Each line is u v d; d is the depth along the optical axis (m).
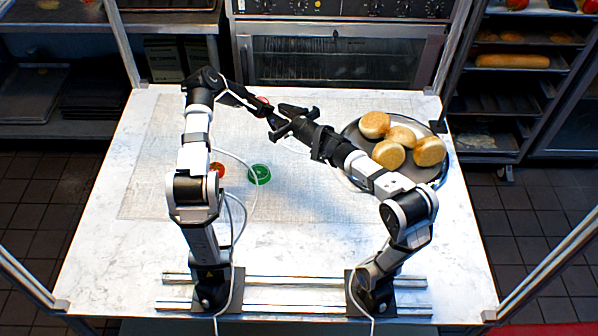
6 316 1.803
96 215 1.286
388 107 1.613
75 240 1.230
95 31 1.658
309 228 1.270
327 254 1.217
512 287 1.929
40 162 2.351
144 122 1.542
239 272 1.137
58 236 2.057
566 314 1.851
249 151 1.460
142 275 1.165
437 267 1.196
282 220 1.285
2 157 2.371
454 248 1.235
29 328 1.773
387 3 1.541
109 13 1.409
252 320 1.098
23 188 2.236
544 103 2.092
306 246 1.232
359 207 1.320
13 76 2.380
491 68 1.742
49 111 2.206
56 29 1.650
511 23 1.773
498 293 1.910
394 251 0.844
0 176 2.284
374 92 1.668
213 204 0.794
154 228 1.261
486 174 2.351
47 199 2.194
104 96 2.190
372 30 1.624
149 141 1.482
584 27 1.799
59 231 2.075
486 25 1.744
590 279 1.958
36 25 1.636
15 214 2.132
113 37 2.505
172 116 1.562
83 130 2.181
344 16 1.583
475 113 1.940
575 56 1.859
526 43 1.645
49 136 2.165
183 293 1.135
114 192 1.342
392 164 1.373
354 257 1.212
